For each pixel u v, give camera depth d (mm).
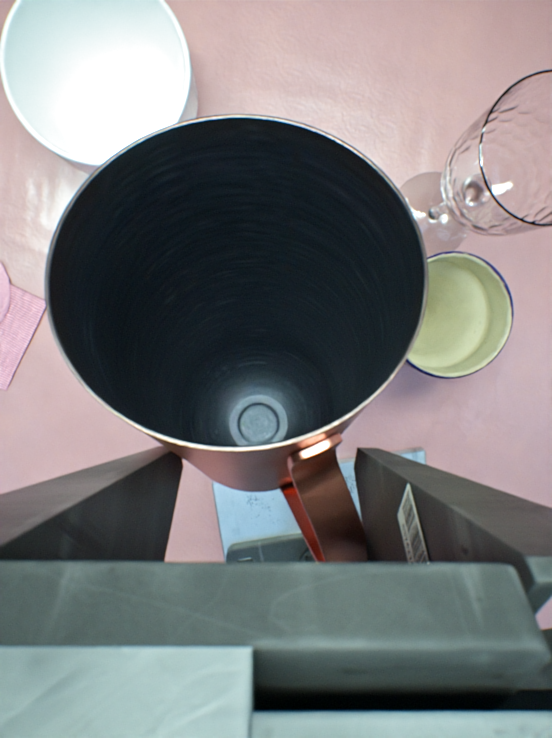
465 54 380
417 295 99
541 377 420
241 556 406
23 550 53
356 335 160
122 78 363
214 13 366
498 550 53
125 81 363
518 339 414
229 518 411
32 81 315
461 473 428
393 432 420
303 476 115
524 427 426
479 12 376
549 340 416
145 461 108
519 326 413
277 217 141
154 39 329
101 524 77
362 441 419
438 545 71
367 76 378
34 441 404
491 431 424
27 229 381
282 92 377
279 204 136
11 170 374
